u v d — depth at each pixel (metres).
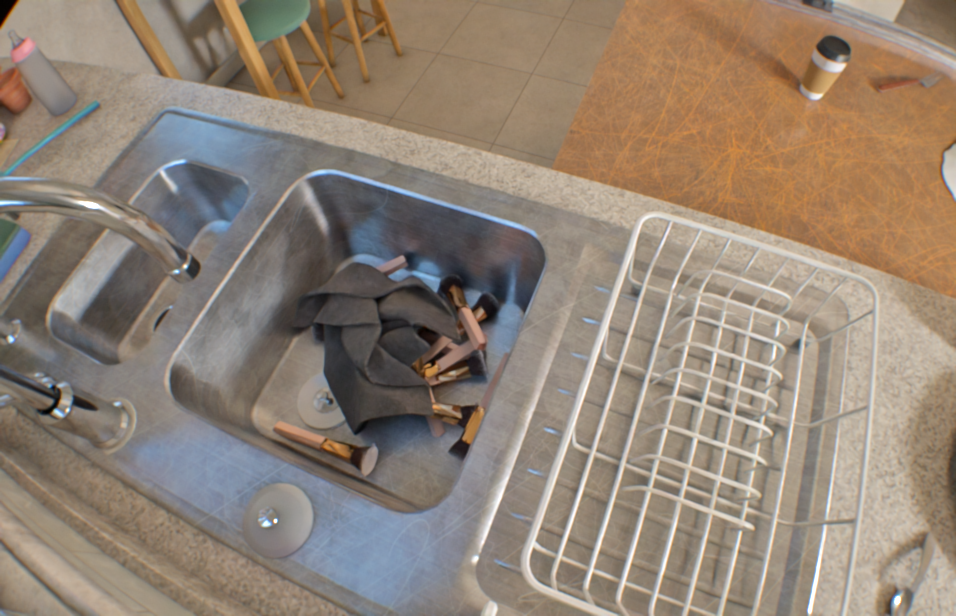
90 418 0.458
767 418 0.492
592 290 0.568
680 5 1.010
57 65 0.843
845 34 0.965
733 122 0.845
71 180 0.688
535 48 2.145
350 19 1.850
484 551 0.452
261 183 0.655
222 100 0.743
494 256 0.679
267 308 0.676
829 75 0.808
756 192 0.774
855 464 0.465
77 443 0.501
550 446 0.492
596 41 2.155
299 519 0.457
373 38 2.232
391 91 2.053
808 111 0.855
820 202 0.762
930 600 0.401
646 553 0.445
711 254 0.575
